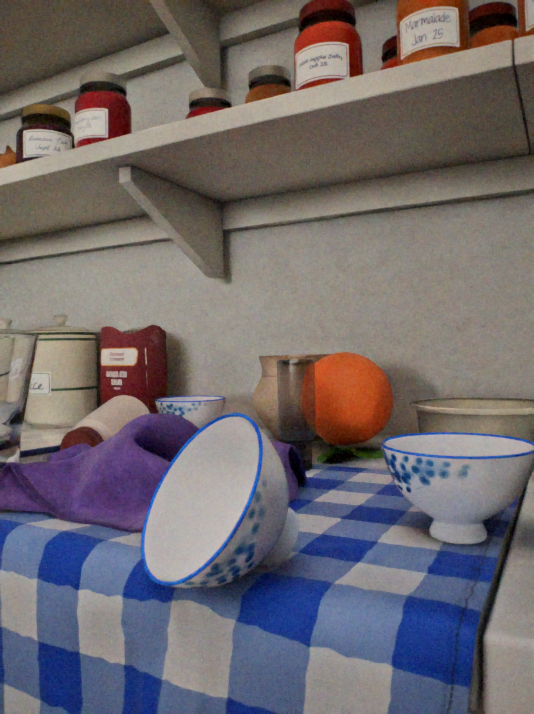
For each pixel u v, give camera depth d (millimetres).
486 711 214
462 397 672
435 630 221
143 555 270
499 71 443
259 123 542
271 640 242
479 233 684
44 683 313
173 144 593
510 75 450
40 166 682
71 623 302
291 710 238
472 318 689
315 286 785
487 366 682
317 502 405
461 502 291
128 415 580
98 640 291
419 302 719
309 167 678
